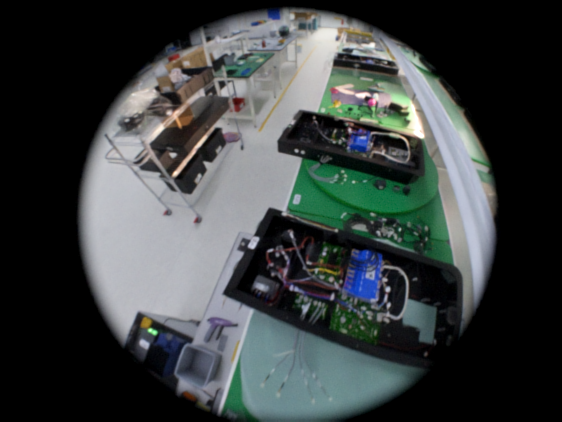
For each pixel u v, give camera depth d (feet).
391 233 3.072
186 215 6.715
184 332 3.087
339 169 3.865
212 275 5.493
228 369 2.583
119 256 5.864
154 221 6.620
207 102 6.371
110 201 7.287
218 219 6.573
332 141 4.316
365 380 1.962
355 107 5.562
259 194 7.134
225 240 6.115
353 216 3.210
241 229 6.322
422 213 3.376
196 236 6.228
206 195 7.199
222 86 9.492
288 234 2.959
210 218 6.607
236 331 2.889
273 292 2.574
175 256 5.847
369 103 5.488
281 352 2.187
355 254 2.742
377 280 2.443
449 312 2.039
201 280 5.414
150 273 5.539
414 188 3.538
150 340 2.718
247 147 8.725
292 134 4.574
